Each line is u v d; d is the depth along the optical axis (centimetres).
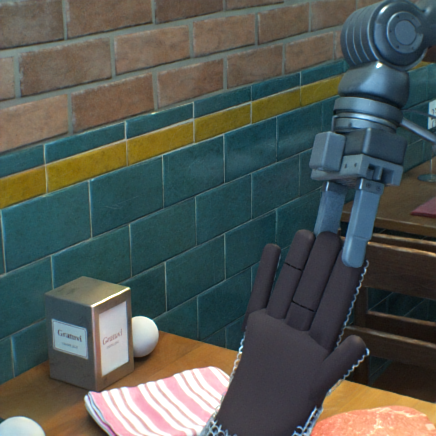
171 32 182.3
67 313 154.6
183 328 200.6
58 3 157.1
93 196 171.3
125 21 171.0
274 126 217.5
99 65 167.4
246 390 104.1
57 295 155.4
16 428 133.1
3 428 133.9
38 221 161.1
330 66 234.2
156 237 188.2
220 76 197.8
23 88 153.7
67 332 155.6
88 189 170.1
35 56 154.7
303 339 101.7
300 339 101.8
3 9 147.7
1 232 154.7
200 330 205.9
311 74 227.3
